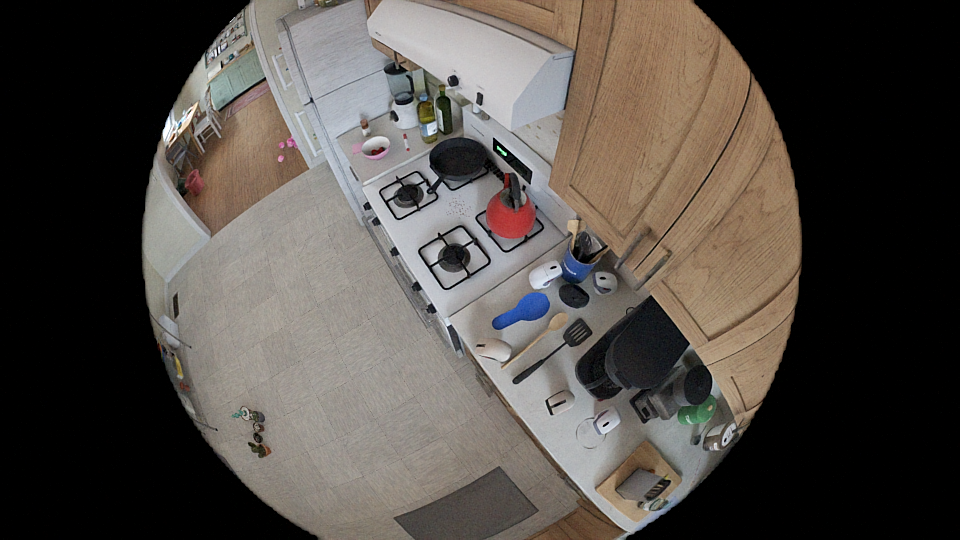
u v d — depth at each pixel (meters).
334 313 2.007
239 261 2.233
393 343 1.904
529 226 1.153
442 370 1.814
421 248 1.202
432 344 1.901
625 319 0.822
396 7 0.698
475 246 1.219
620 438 0.805
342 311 2.015
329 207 2.489
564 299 1.055
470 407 1.692
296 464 1.413
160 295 1.797
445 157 1.409
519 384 0.933
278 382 1.725
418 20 0.630
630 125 0.444
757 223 0.292
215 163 3.034
